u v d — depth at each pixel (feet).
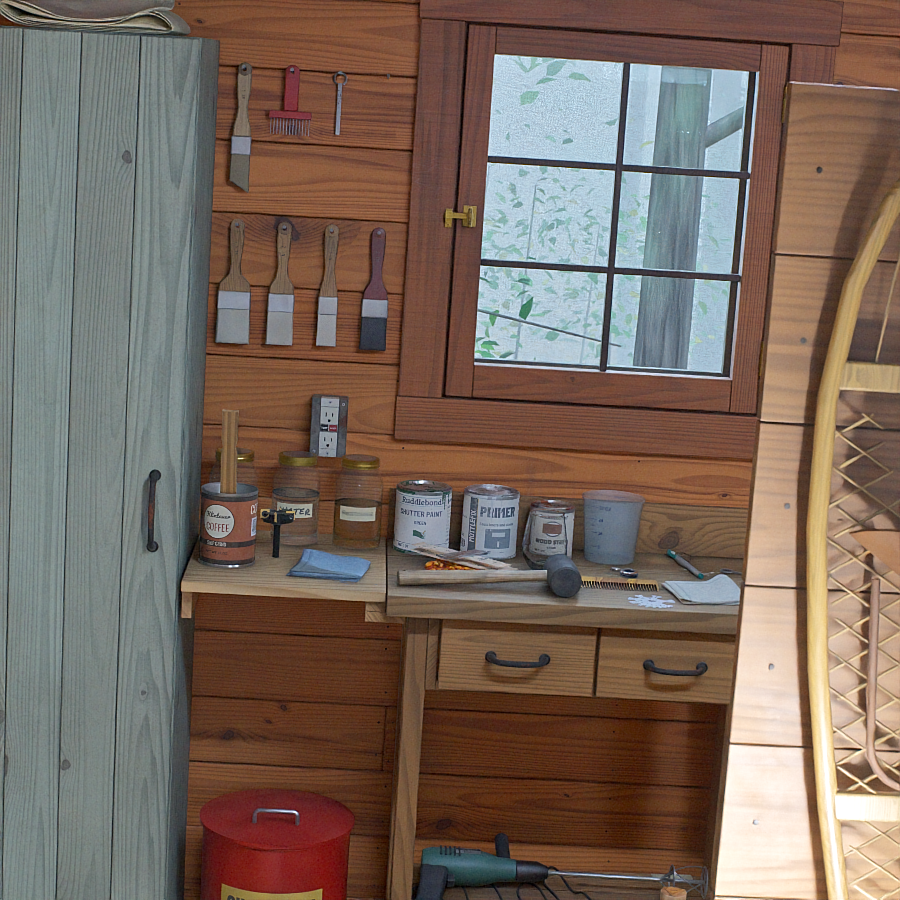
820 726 5.628
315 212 12.681
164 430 11.536
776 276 5.539
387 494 13.034
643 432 12.945
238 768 13.348
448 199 12.632
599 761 13.413
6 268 11.338
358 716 13.306
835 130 5.469
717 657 11.844
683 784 13.461
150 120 11.209
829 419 5.523
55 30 11.108
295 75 12.469
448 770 13.394
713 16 12.465
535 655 11.809
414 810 12.038
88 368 11.457
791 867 5.863
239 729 13.299
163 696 11.830
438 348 12.805
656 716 13.366
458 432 12.910
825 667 5.609
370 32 12.485
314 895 12.311
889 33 12.578
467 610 11.667
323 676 13.247
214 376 12.857
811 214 5.510
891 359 5.591
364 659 13.233
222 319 12.719
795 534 5.676
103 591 11.702
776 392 5.599
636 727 13.377
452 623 11.758
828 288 5.549
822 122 5.464
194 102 11.197
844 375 5.516
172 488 11.600
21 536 11.627
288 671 13.234
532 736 13.367
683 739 13.402
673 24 12.467
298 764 13.356
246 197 12.651
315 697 13.272
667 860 13.558
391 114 12.583
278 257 12.671
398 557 12.554
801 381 5.595
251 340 12.820
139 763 11.902
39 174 11.246
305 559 12.182
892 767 5.675
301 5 12.442
